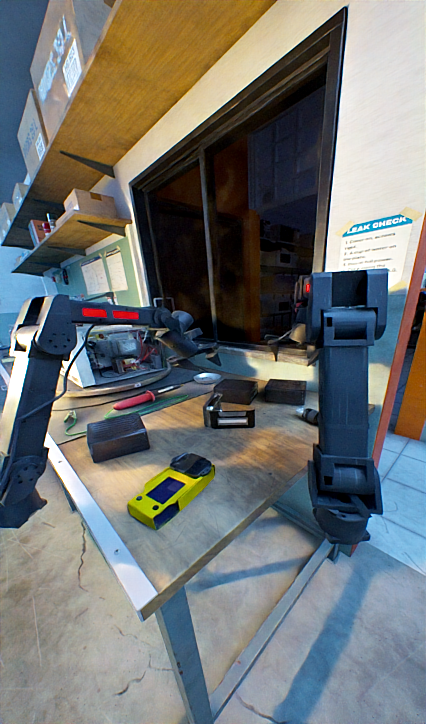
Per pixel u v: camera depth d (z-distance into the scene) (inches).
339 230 25.91
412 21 18.41
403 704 25.26
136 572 11.95
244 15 24.48
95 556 41.87
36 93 40.42
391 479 55.91
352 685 26.65
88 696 26.79
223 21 24.91
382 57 20.02
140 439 21.54
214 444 22.64
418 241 22.08
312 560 34.97
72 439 24.55
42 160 46.65
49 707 26.18
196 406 31.18
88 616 33.76
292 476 18.08
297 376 35.49
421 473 57.30
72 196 46.09
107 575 38.81
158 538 13.79
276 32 24.31
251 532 44.81
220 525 14.40
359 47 20.73
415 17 18.26
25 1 48.72
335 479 12.48
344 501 13.46
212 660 29.03
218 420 24.73
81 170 50.43
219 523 14.54
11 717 25.66
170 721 24.93
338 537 12.87
